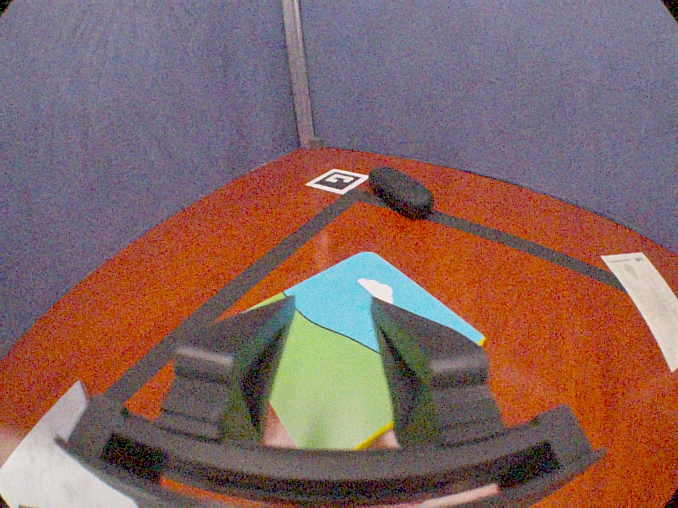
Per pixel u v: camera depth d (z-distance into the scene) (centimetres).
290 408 16.7
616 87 21.1
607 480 7.5
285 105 59.5
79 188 28.5
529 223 34.2
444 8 32.0
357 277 26.4
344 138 63.7
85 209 30.5
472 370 6.7
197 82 39.3
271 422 17.3
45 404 14.7
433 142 51.3
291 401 17.1
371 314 14.1
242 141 54.4
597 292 22.3
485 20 29.5
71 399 15.3
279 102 57.4
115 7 19.2
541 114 33.9
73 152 25.6
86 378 18.8
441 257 30.2
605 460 9.0
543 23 23.4
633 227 30.4
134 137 34.3
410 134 53.2
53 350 21.0
